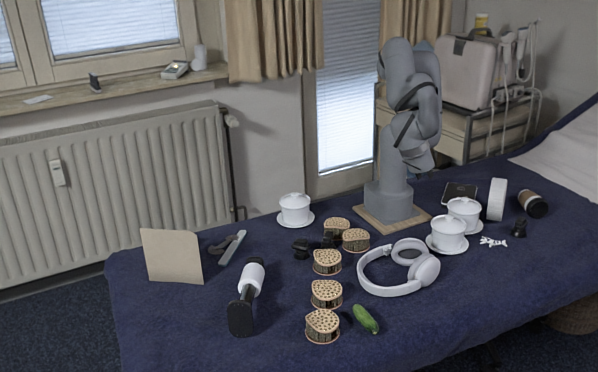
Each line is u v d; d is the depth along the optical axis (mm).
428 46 2629
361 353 1183
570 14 2445
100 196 2338
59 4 2198
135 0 2317
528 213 1628
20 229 2236
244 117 2652
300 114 2788
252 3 2264
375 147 2797
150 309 1339
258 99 2650
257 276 1336
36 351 2155
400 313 1285
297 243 1493
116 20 2321
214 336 1243
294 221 1638
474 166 1970
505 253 1486
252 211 2875
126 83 2318
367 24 2887
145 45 2401
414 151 1392
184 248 1380
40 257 2317
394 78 1420
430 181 1876
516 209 1690
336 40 2832
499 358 1888
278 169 2851
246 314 1204
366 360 1175
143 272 1481
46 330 2262
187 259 1393
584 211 1661
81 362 2090
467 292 1342
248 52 2358
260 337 1233
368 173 3245
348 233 1545
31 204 2225
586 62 2429
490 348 1923
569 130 2031
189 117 2386
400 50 1436
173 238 1372
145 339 1245
